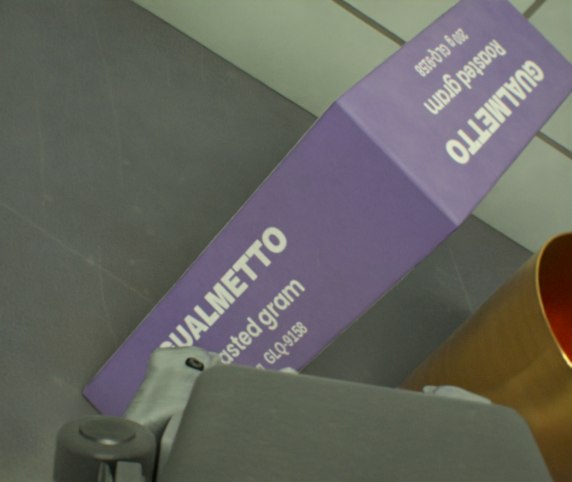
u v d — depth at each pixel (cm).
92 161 46.0
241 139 51.8
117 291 43.0
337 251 31.2
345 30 52.0
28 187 43.5
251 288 33.4
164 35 52.9
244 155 51.3
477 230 57.7
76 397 39.4
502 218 58.0
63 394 39.2
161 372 20.5
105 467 16.4
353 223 30.5
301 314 32.9
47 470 37.3
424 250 29.8
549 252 40.8
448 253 55.4
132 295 43.3
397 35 51.7
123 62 50.4
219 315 34.5
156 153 48.3
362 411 10.0
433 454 9.3
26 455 37.2
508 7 37.0
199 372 20.6
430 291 53.0
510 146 32.3
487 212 57.9
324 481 8.5
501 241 58.3
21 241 41.9
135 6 53.0
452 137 31.0
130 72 50.2
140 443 17.1
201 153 49.8
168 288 44.4
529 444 9.9
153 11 53.2
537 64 35.9
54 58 48.1
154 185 47.2
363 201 30.1
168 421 18.6
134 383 37.8
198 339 35.4
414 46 32.5
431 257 54.5
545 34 50.4
